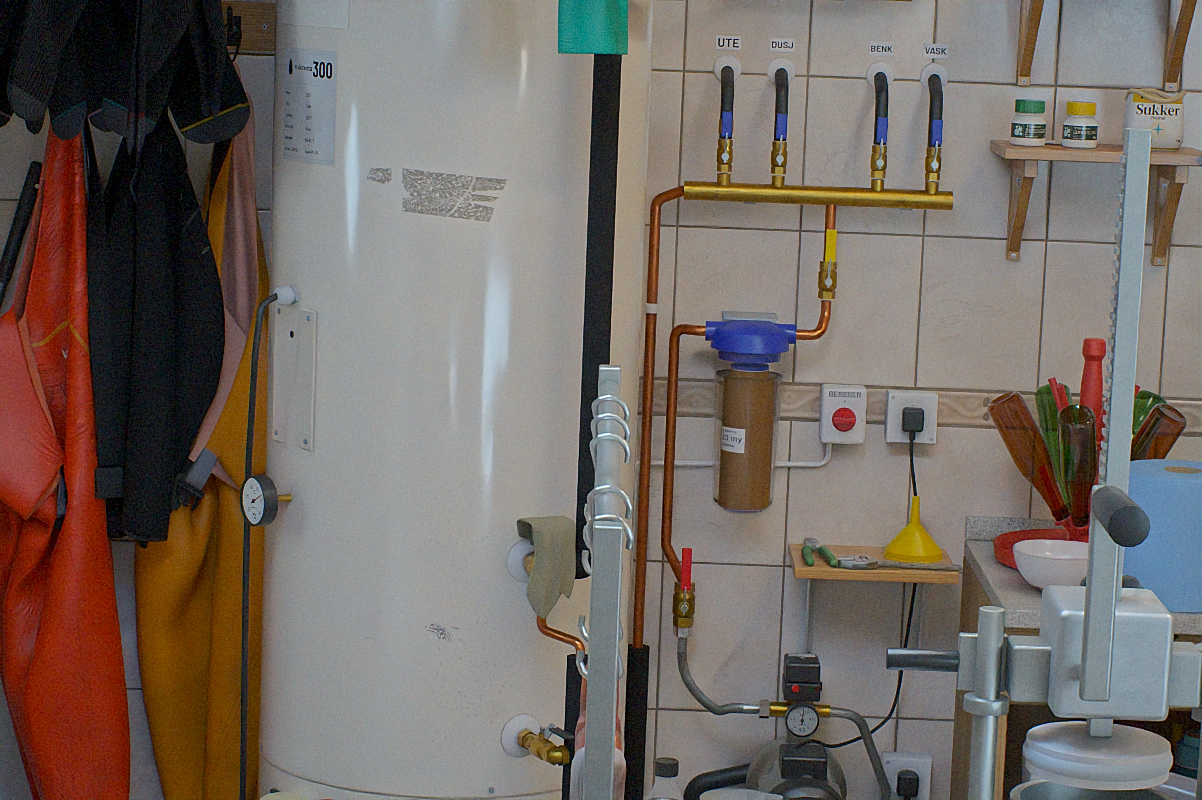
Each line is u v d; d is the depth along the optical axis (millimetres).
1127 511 1939
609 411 2544
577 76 4534
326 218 4571
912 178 5089
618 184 4633
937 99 5002
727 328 5008
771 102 5070
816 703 5224
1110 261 5109
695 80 5065
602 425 2482
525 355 4559
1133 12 5047
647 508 5122
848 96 5069
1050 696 2097
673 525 5178
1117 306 2077
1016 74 5060
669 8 5047
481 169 4496
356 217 4539
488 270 4521
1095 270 5112
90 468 4974
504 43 4474
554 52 4505
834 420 5077
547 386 4585
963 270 5112
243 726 4804
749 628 5204
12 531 5051
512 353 4551
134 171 4987
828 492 5169
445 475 4561
